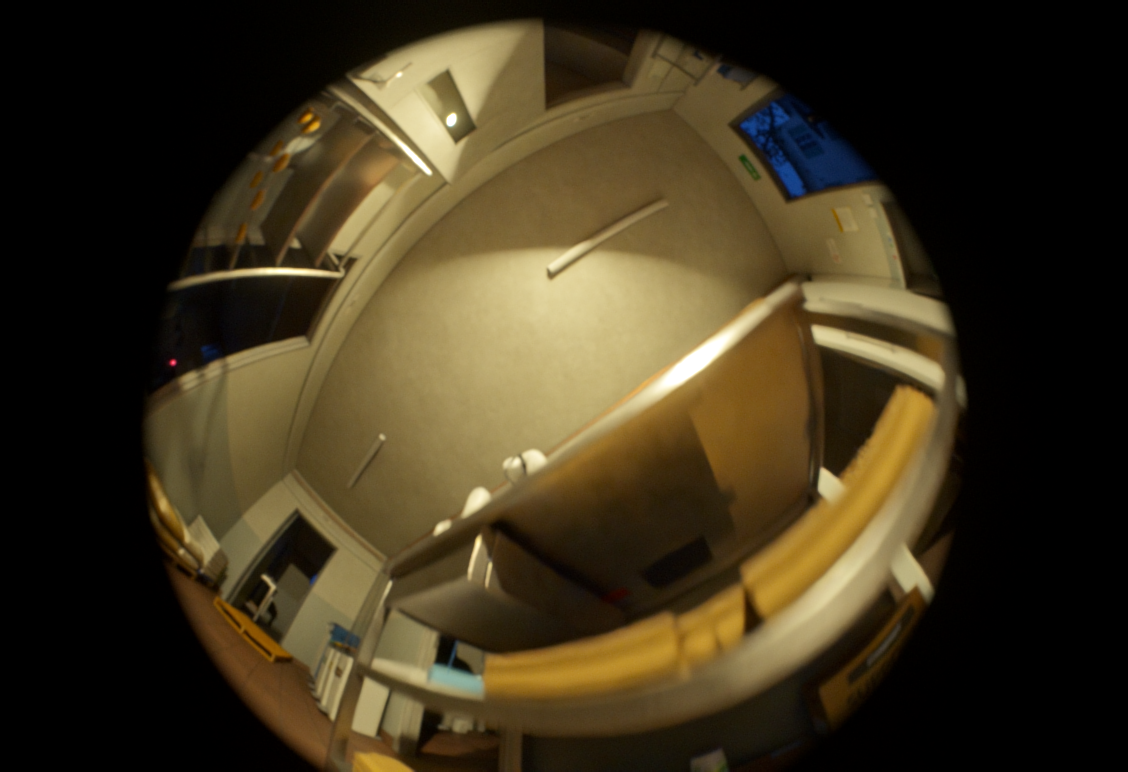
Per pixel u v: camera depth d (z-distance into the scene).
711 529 0.528
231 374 0.553
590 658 0.162
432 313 1.737
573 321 1.810
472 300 1.714
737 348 0.297
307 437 2.206
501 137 0.728
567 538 0.512
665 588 0.651
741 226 1.316
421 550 0.482
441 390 2.029
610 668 0.142
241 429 0.872
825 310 0.187
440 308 1.724
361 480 2.477
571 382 2.025
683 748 0.169
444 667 2.493
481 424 2.176
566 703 0.109
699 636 0.141
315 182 0.213
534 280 1.665
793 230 0.977
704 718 0.227
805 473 0.472
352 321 1.643
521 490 0.399
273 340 1.593
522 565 0.448
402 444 2.257
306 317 1.575
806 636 0.051
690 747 0.161
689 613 0.543
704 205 1.280
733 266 1.522
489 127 0.591
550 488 0.450
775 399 0.375
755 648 0.072
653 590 0.650
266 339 1.560
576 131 0.981
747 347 0.334
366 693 0.564
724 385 0.366
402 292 1.632
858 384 1.177
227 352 1.413
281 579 2.696
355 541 2.851
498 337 1.853
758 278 1.536
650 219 1.410
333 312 1.296
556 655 0.182
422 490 2.513
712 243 1.449
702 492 0.468
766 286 1.558
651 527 0.507
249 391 0.819
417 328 1.782
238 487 1.028
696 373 0.317
